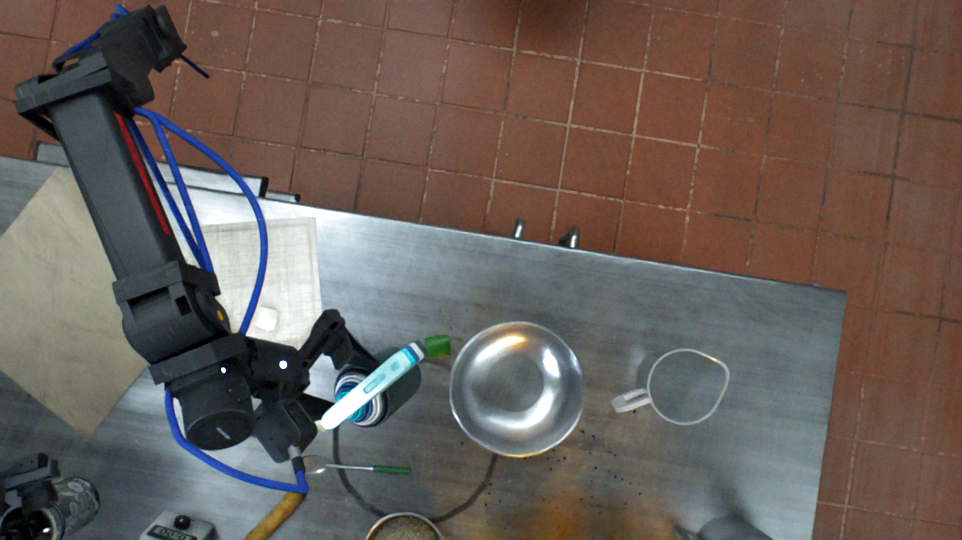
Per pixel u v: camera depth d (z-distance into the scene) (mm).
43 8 2094
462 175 2084
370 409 931
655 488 1184
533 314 1192
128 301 761
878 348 2069
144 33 1018
